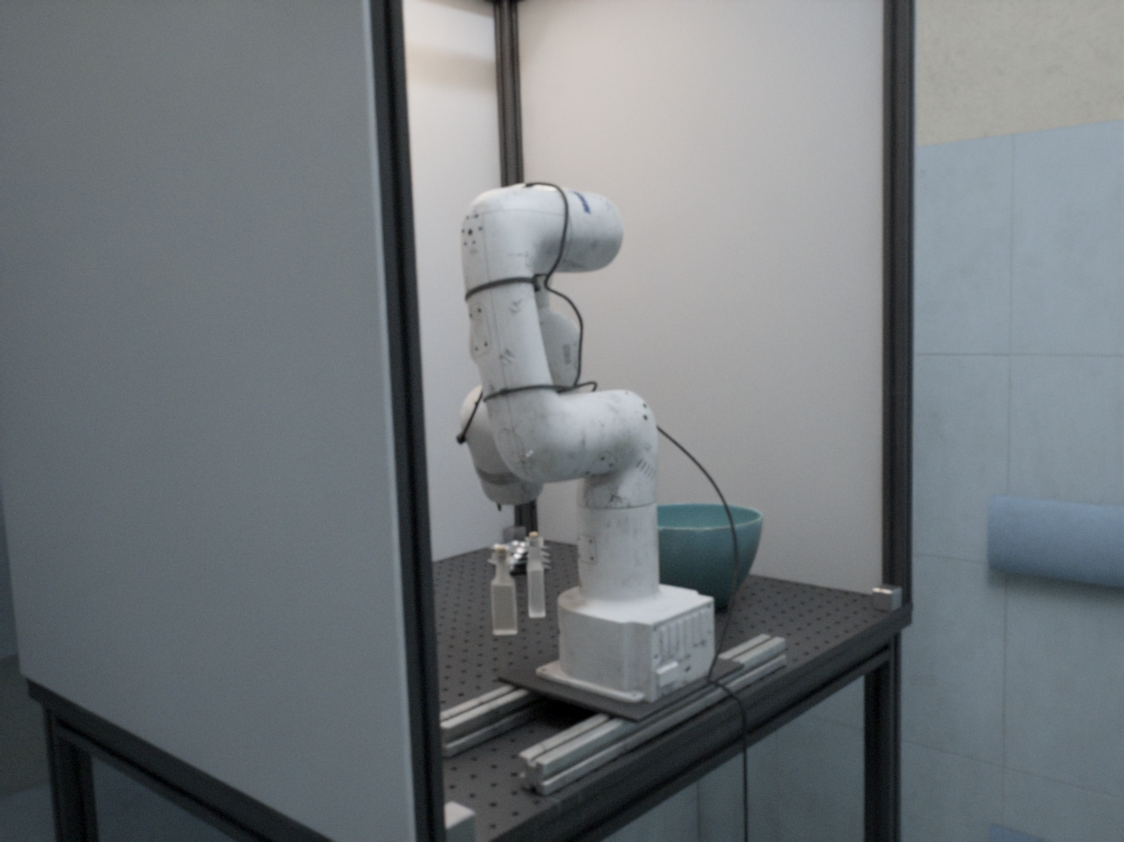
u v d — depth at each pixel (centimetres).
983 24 188.2
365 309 69.8
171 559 92.5
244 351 80.5
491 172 172.5
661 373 159.7
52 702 116.8
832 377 140.5
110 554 100.9
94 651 106.0
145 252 89.3
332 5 68.5
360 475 72.3
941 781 210.0
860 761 221.9
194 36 80.2
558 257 94.5
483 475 117.5
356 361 71.1
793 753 233.2
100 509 101.2
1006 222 189.3
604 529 99.3
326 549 76.1
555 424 91.8
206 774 93.7
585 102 163.7
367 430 71.2
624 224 161.2
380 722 74.0
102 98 91.4
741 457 151.7
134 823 146.8
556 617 135.3
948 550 203.6
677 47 151.1
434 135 162.9
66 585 108.9
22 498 114.3
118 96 89.4
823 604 136.7
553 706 104.2
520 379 91.4
